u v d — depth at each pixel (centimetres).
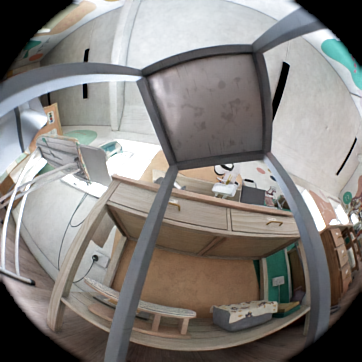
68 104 206.6
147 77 26.6
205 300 54.9
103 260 61.0
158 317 23.1
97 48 108.7
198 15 68.6
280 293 50.3
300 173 226.8
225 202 56.3
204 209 54.1
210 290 61.2
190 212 51.8
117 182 56.7
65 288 14.7
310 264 8.8
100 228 55.5
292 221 53.9
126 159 196.9
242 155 36.6
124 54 129.3
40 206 68.1
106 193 50.2
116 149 66.8
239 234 46.4
